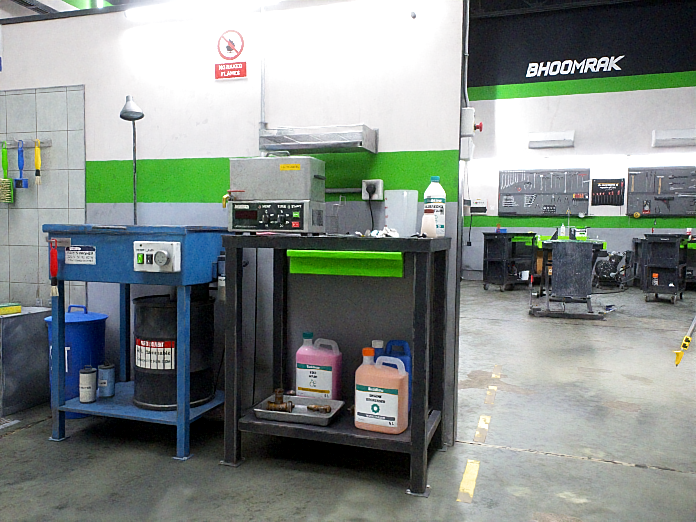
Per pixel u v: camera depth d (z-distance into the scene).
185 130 2.772
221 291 2.356
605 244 5.999
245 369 2.725
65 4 6.553
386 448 2.027
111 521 1.779
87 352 2.726
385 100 2.457
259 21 2.626
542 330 5.388
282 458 2.274
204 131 2.740
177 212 2.806
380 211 2.485
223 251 2.389
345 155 2.524
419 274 1.945
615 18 10.231
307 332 2.490
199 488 2.005
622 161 10.285
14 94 3.078
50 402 2.778
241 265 2.200
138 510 1.848
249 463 2.222
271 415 2.202
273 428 2.163
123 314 2.818
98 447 2.373
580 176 10.489
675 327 5.696
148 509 1.855
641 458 2.339
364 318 2.528
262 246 2.117
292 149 2.413
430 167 2.409
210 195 2.744
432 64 2.389
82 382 2.475
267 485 2.033
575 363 4.029
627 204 10.258
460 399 3.111
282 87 2.604
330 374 2.397
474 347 4.535
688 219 10.005
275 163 2.103
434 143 2.399
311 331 2.610
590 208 10.480
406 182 2.443
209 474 2.120
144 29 2.819
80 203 2.976
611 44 10.266
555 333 5.236
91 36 2.918
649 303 7.675
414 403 1.970
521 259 9.116
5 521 1.780
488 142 10.991
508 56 10.814
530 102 10.726
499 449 2.402
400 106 2.438
